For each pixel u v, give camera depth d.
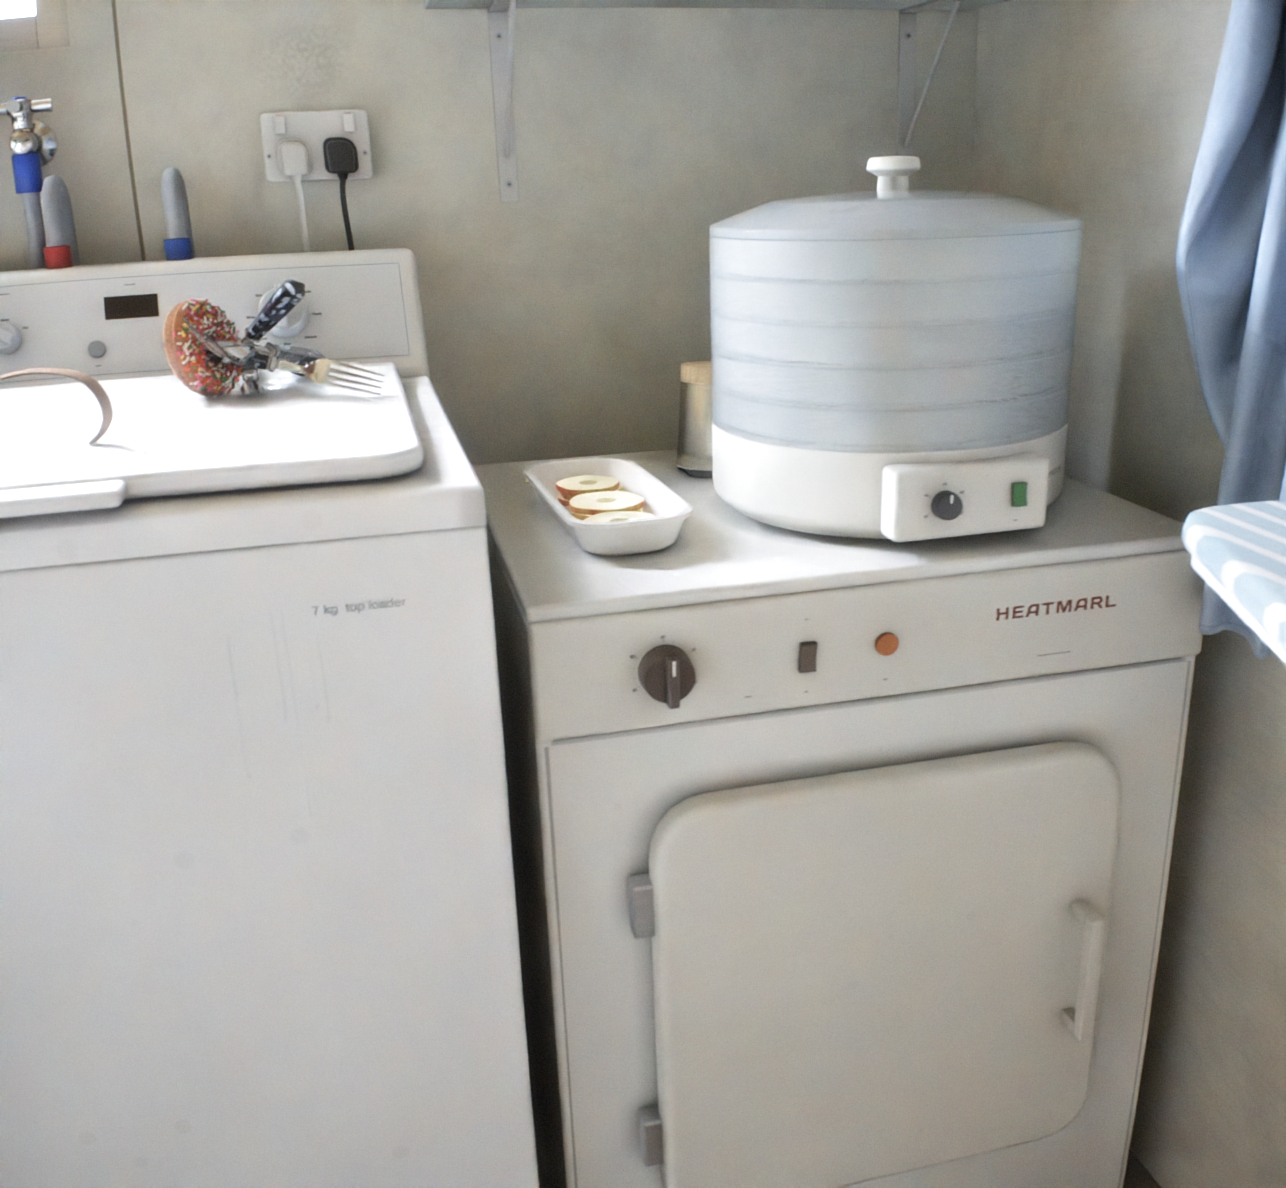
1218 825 1.234
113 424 0.969
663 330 1.534
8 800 0.826
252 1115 0.950
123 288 1.240
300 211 1.343
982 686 1.067
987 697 1.069
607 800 1.008
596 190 1.461
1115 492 1.344
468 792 0.908
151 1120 0.929
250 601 0.824
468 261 1.451
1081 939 1.135
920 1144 1.167
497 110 1.403
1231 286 0.997
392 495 0.827
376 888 0.914
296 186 1.334
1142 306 1.261
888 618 1.012
